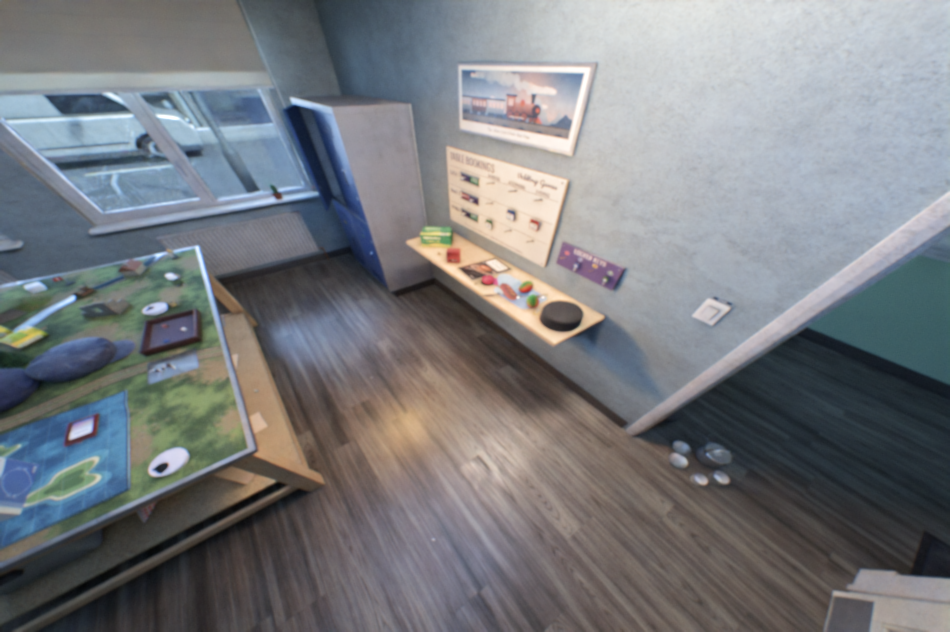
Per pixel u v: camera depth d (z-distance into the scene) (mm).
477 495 1559
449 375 2157
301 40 2148
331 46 2195
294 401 1984
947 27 519
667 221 1034
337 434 1810
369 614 1220
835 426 1868
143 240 2437
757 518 1486
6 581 1007
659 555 1372
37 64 1609
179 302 1542
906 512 1510
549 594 1269
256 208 2713
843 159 678
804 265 821
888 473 1654
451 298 2862
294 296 2873
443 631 1185
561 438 1798
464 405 1968
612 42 894
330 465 1670
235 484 1413
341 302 2805
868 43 583
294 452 1530
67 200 2104
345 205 2492
